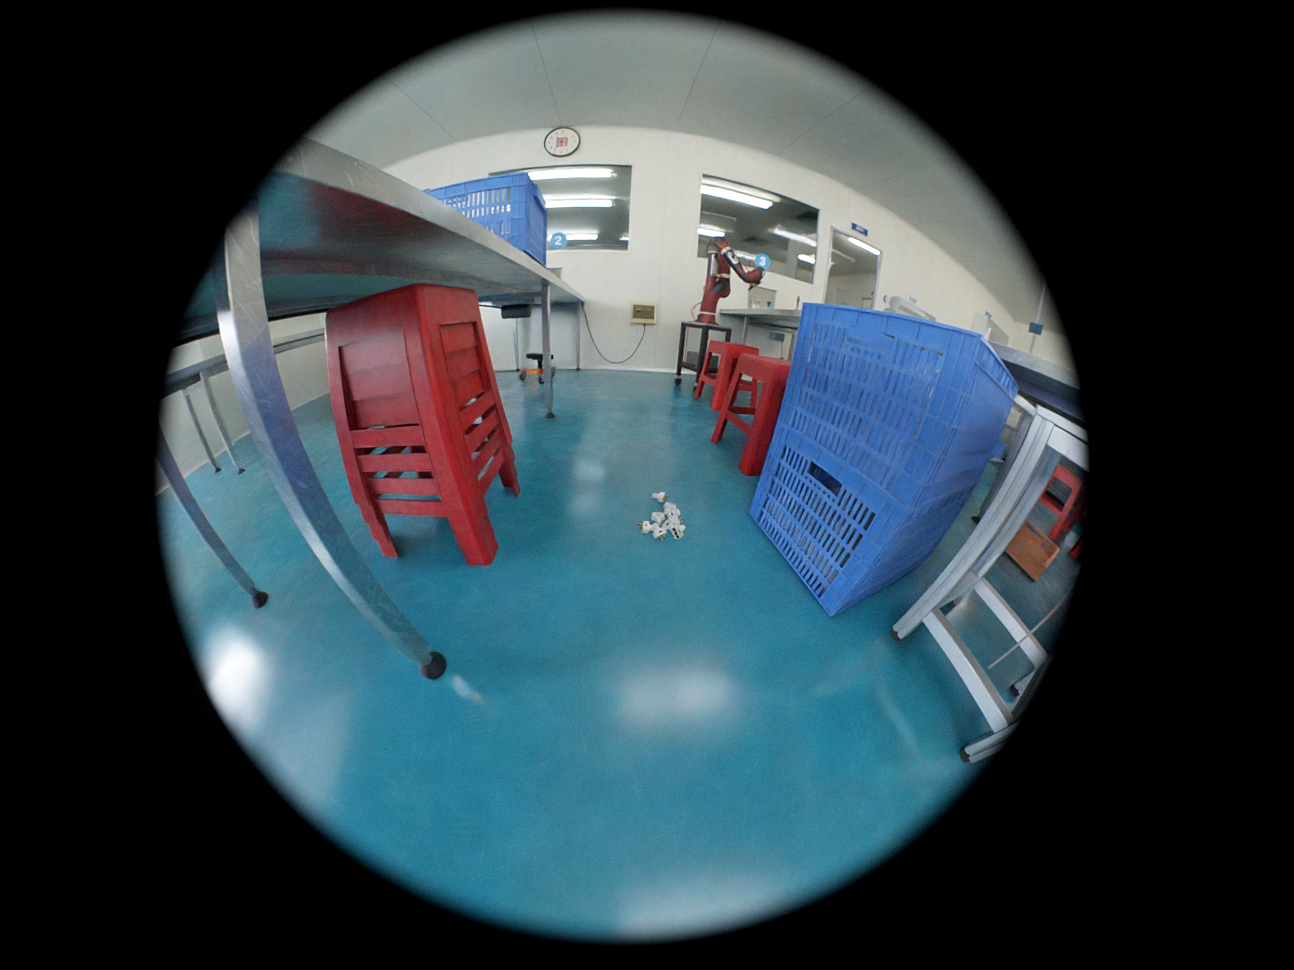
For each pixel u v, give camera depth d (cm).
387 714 30.9
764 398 99.3
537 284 112.6
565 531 79.0
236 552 46.3
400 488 54.0
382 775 21.6
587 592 61.7
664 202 207.5
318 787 14.3
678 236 227.3
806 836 17.2
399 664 39.8
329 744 21.6
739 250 556.1
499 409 75.7
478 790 24.7
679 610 58.2
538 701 39.7
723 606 58.9
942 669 34.0
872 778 21.7
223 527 52.3
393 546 61.7
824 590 59.2
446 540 71.6
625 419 159.9
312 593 46.6
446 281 65.6
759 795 25.1
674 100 114.6
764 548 75.1
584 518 84.4
